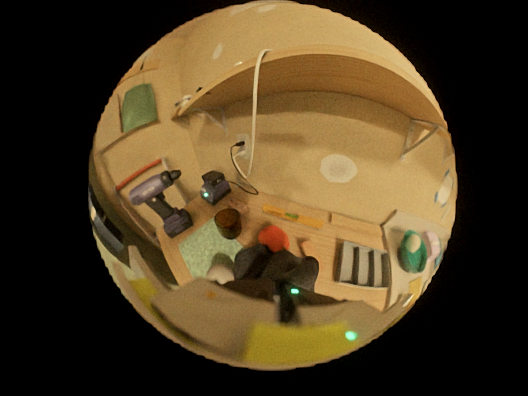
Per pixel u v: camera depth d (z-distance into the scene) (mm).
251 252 225
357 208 293
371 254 176
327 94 167
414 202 136
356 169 233
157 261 300
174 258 182
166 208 215
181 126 491
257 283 53
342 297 115
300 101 210
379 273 122
